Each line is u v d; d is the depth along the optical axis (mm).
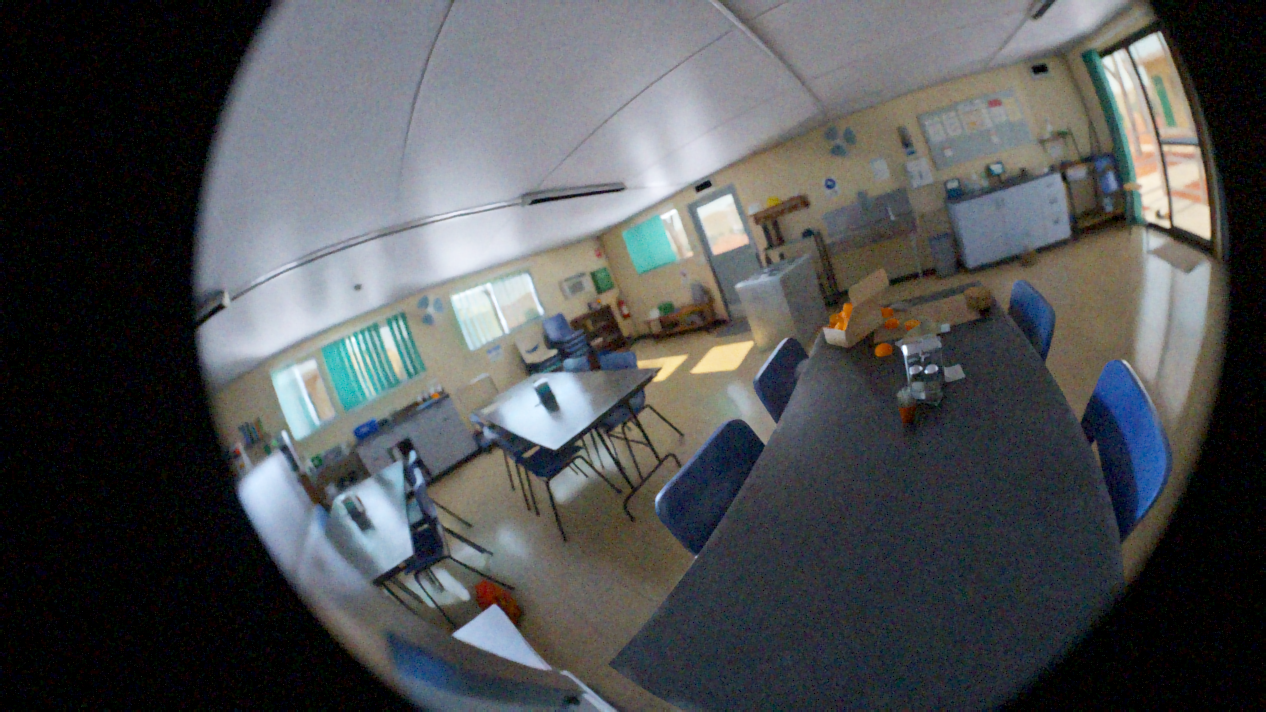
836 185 3888
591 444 2702
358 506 683
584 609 891
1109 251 1415
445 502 1941
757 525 593
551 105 1323
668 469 2012
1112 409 257
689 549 634
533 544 1405
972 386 683
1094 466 204
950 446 548
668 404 3093
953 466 490
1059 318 1394
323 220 764
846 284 4206
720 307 5351
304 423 1162
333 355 1856
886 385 917
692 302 5243
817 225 4180
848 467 664
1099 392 325
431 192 1402
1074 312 1307
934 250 3239
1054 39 1232
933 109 2944
